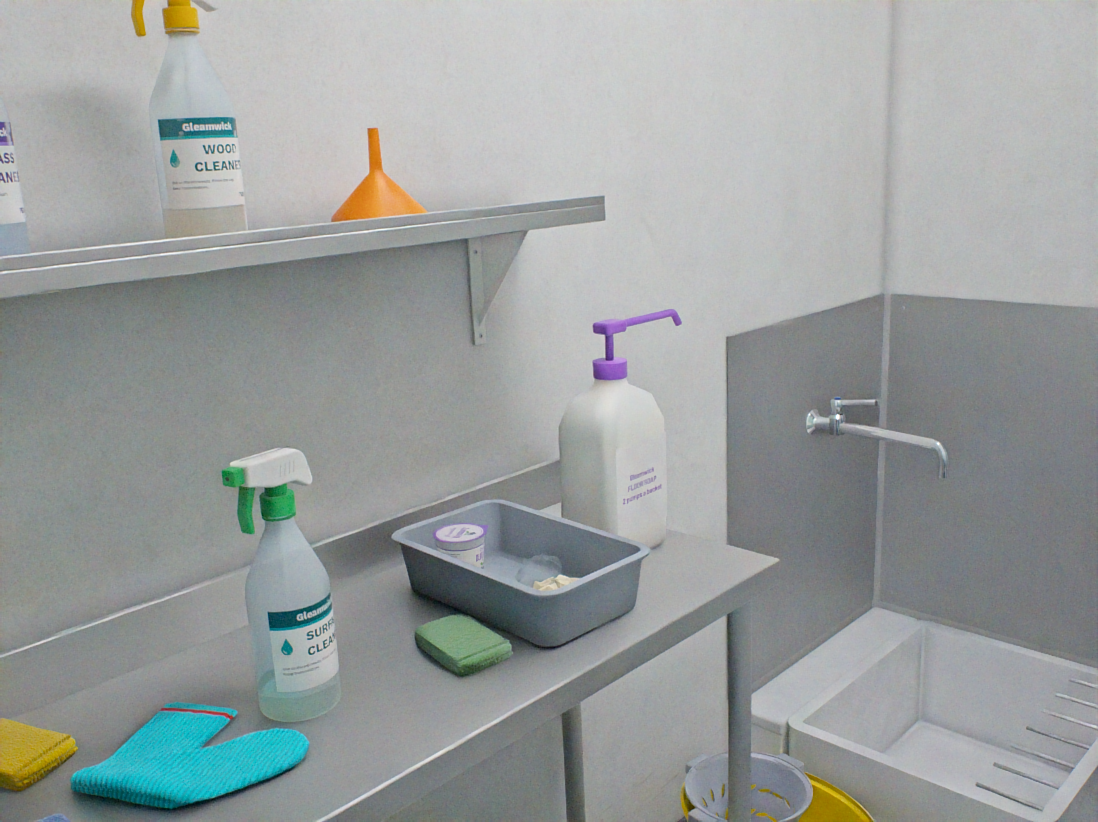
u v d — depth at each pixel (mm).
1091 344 2082
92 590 1130
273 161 1214
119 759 961
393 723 1022
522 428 1580
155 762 935
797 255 2079
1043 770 2277
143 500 1158
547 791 1748
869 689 2263
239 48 1164
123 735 1021
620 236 1681
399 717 1032
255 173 1200
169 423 1167
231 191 1047
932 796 1852
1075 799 1794
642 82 1666
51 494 1084
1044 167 2077
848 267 2236
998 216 2159
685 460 1901
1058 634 2253
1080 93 2004
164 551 1185
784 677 2224
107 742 1010
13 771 933
